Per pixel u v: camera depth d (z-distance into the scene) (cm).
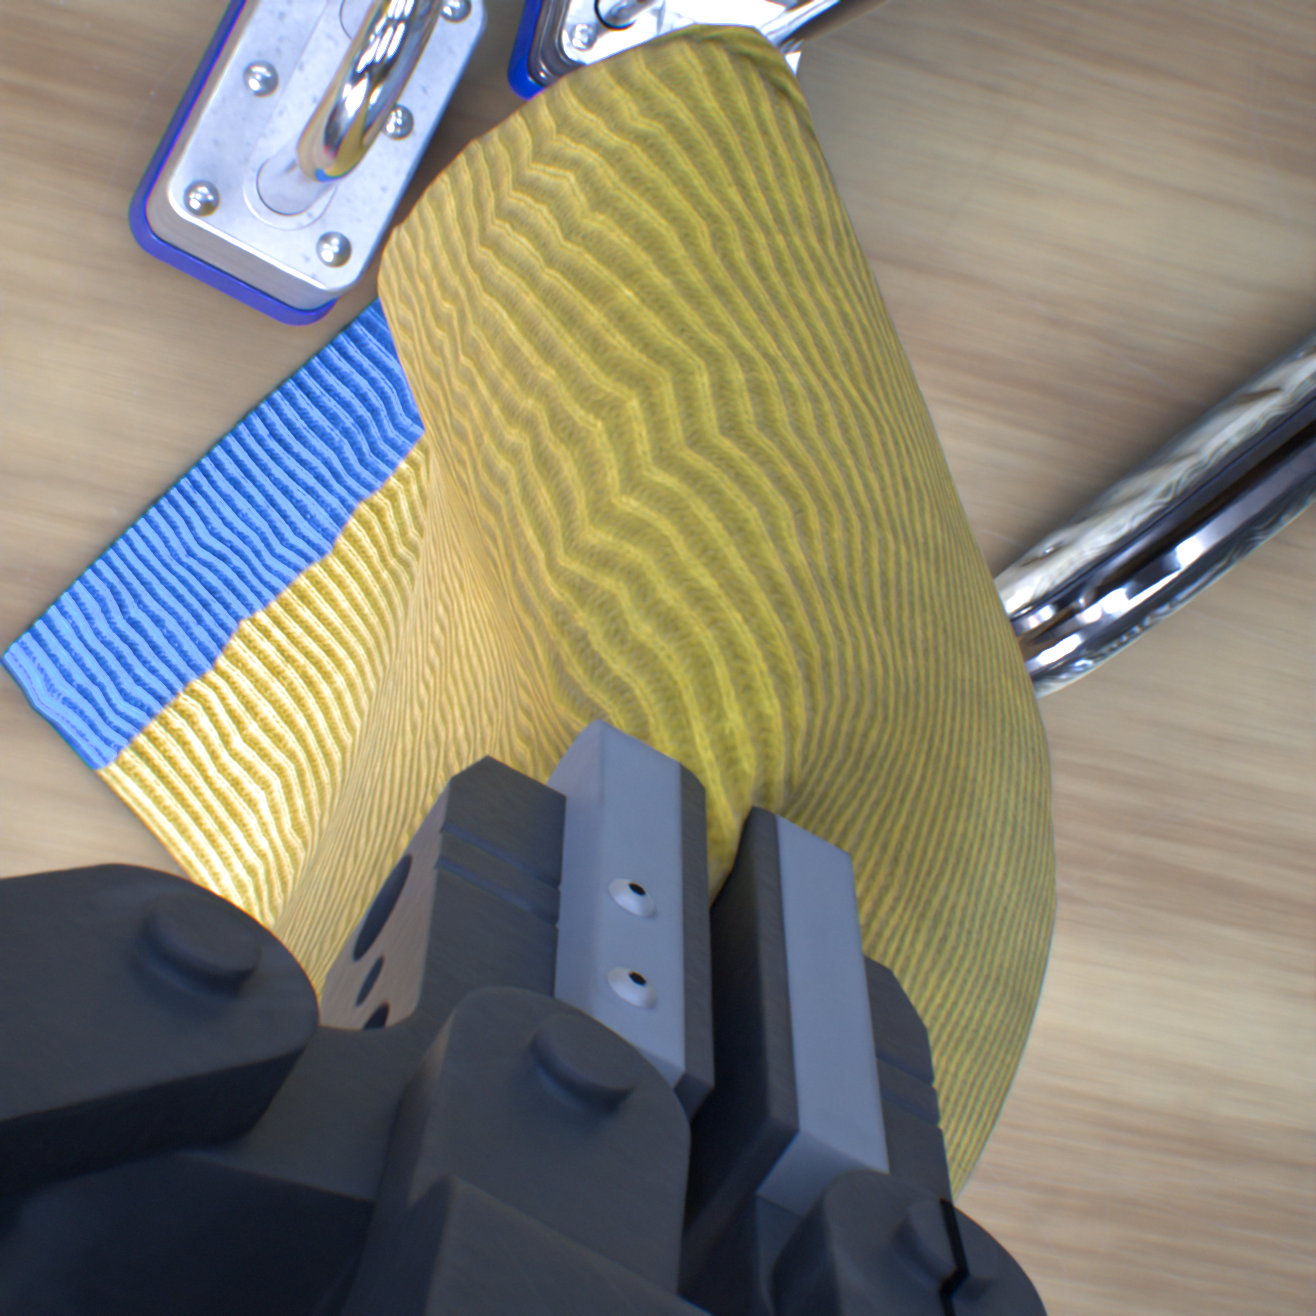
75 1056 12.3
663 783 17.8
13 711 39.6
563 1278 11.8
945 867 21.7
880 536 20.7
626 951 15.8
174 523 39.7
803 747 18.6
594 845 16.7
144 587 39.6
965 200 42.6
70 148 39.7
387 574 39.4
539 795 17.8
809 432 20.7
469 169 25.0
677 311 21.2
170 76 40.0
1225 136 43.5
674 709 18.5
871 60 42.3
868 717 19.6
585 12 38.3
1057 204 43.0
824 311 22.2
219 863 39.8
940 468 23.1
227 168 36.9
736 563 19.3
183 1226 13.2
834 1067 16.0
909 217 42.4
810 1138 15.2
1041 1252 43.2
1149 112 43.3
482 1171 13.2
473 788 17.4
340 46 37.2
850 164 42.2
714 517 19.6
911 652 20.6
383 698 37.9
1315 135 43.9
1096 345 43.1
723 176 22.5
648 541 19.6
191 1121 12.9
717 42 23.6
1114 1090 43.4
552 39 38.7
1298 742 44.0
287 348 40.4
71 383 39.7
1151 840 43.5
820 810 19.3
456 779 17.4
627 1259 13.2
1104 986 43.3
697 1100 15.1
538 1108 13.8
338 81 33.1
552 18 39.1
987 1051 23.7
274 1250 13.5
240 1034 13.0
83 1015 12.5
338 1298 13.7
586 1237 13.2
